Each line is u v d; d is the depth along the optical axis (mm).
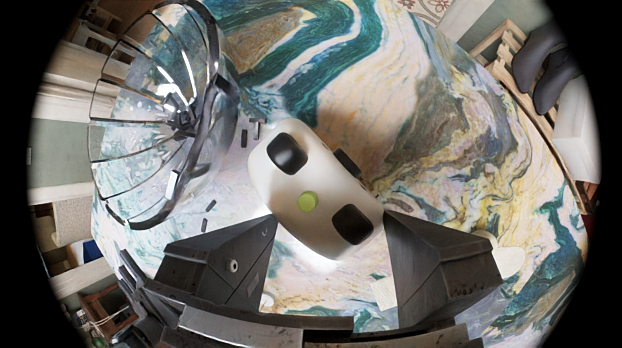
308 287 259
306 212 134
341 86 238
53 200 417
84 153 559
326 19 235
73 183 537
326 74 240
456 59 211
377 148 237
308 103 245
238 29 254
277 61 248
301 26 240
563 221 182
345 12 230
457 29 551
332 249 144
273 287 267
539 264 196
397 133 232
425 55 219
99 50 1133
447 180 225
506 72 348
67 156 461
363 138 238
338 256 150
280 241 261
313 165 133
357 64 234
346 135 241
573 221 174
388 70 228
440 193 227
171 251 68
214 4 258
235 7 253
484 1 342
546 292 188
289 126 153
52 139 353
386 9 221
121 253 305
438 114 222
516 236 207
